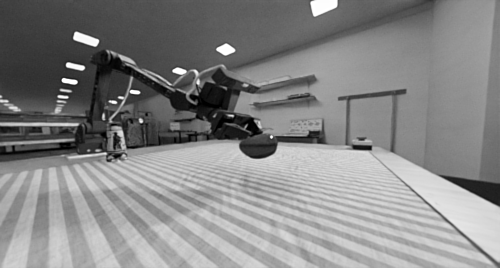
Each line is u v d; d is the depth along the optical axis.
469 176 0.942
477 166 0.888
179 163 0.458
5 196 0.247
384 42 1.546
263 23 1.590
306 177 0.310
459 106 1.030
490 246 0.129
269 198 0.222
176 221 0.171
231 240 0.140
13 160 1.012
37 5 1.307
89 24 1.553
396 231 0.148
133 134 3.867
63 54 2.150
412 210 0.184
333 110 1.870
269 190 0.250
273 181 0.291
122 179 0.320
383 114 1.595
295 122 2.116
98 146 0.621
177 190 0.257
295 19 1.540
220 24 1.592
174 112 4.204
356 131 1.747
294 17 1.511
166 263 0.118
